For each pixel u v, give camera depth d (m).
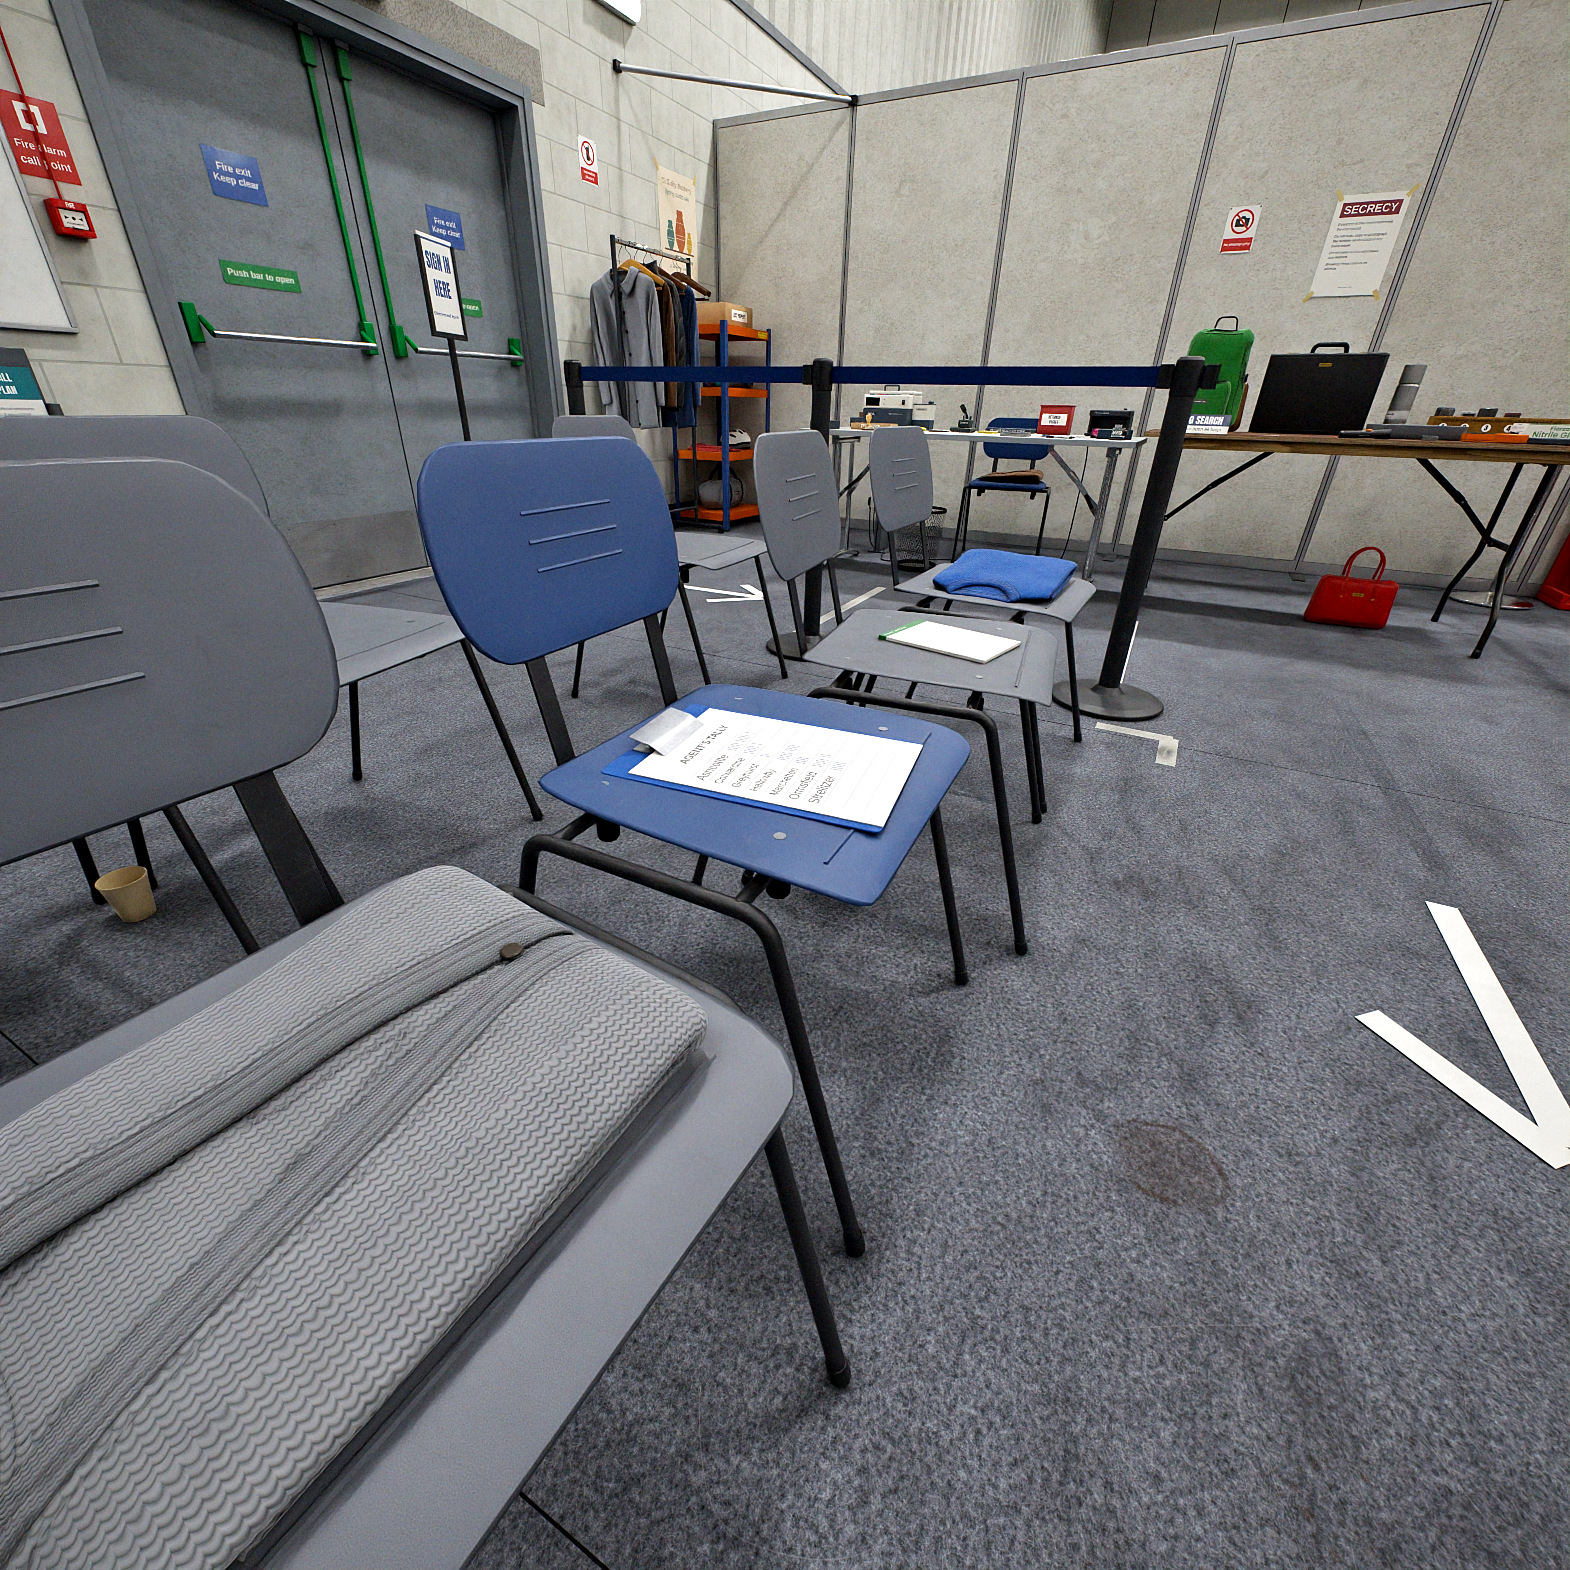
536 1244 0.359
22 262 2.191
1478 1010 1.123
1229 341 2.962
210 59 2.585
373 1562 0.263
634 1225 0.372
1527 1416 0.666
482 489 0.733
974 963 1.193
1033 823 1.602
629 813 0.727
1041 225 4.134
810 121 4.465
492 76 3.337
